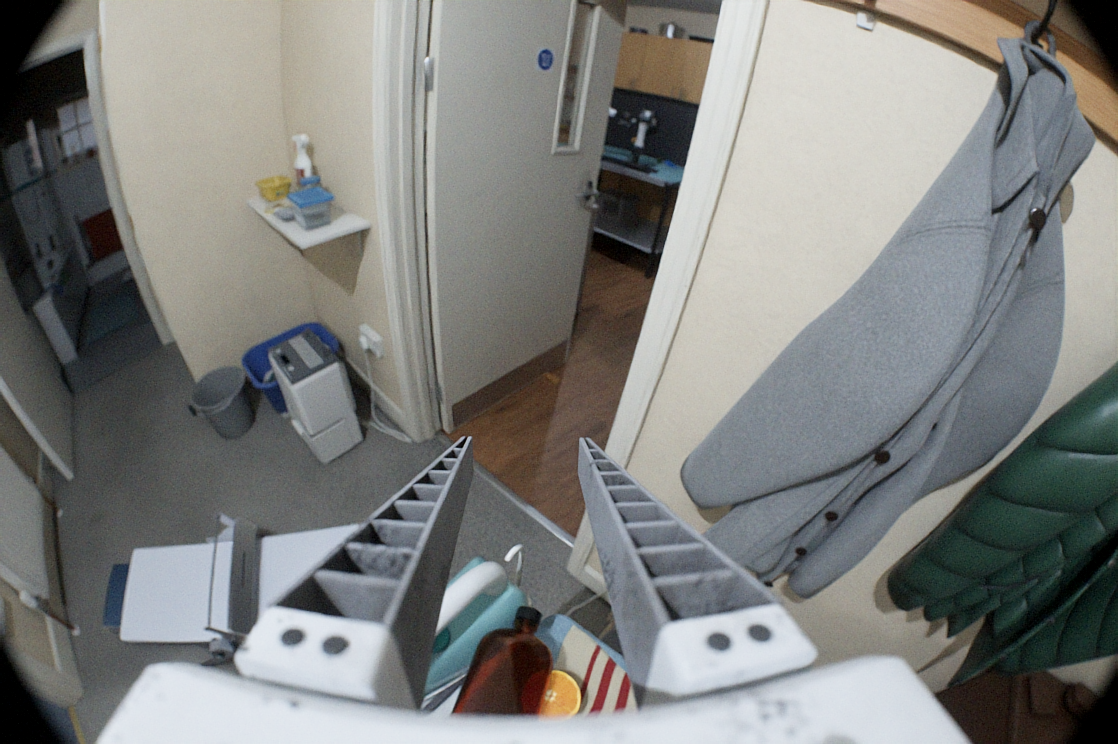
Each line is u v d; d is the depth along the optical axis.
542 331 1.984
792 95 0.403
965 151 0.245
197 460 1.409
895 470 0.418
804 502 0.481
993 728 0.327
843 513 0.488
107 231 2.275
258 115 1.226
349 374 1.984
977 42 0.208
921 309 0.302
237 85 1.074
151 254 1.117
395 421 1.803
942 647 0.544
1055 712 0.243
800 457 0.450
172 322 1.321
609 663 0.458
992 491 0.311
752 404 0.552
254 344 1.754
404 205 1.096
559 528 1.525
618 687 0.432
